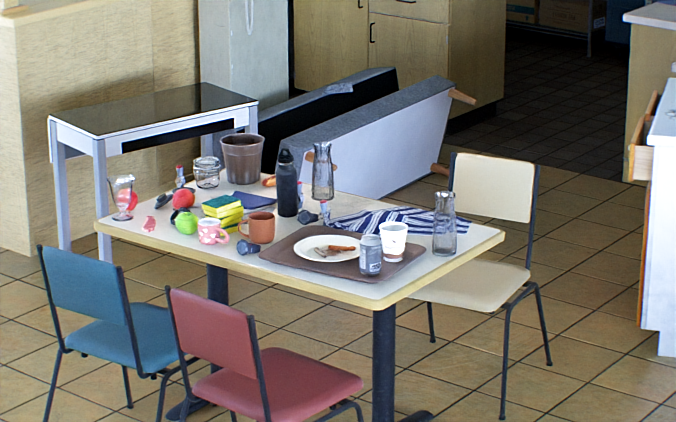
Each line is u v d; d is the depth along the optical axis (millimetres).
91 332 5086
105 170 6192
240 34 7370
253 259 4902
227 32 7310
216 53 7393
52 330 6166
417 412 5434
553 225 7300
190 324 4512
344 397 4700
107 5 6977
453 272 5591
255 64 7509
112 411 5500
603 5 10483
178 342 4602
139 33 7187
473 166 5699
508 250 6996
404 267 4835
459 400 5587
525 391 5647
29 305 6406
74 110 6454
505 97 9422
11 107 6712
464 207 5739
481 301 5334
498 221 7354
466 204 5733
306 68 9092
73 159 7020
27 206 6839
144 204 5396
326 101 7502
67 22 6801
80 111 6439
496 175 5662
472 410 5507
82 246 7053
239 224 5017
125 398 5599
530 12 10673
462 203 5740
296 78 9162
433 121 7773
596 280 6653
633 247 7023
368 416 5469
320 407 4616
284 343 6055
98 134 6124
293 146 6781
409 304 6417
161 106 6501
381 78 7893
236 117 6552
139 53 7217
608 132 8732
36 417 5449
